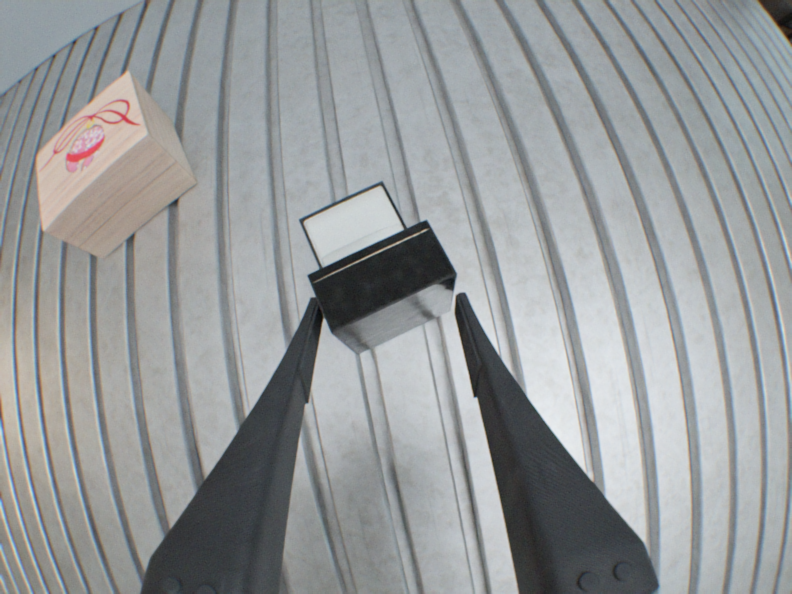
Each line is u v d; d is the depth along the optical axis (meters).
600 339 0.215
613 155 0.236
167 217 0.236
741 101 0.256
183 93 0.266
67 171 0.174
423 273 0.147
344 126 0.243
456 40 0.256
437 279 0.147
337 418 0.211
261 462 0.092
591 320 0.217
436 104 0.245
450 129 0.254
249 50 0.260
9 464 0.207
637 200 0.239
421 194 0.233
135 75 0.264
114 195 0.193
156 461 0.207
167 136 0.215
